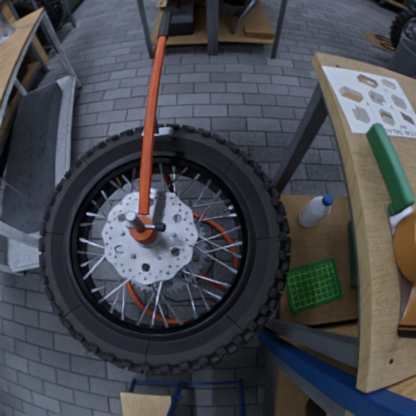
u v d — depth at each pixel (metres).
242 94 1.491
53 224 0.600
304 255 1.011
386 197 0.321
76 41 1.795
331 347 0.405
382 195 0.322
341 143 0.373
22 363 0.977
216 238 1.205
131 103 1.481
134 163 0.692
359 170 0.335
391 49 1.772
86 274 0.603
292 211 1.072
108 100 1.507
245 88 1.504
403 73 1.497
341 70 0.407
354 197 0.340
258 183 0.626
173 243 0.562
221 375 0.999
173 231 0.571
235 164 0.644
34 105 1.213
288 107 1.457
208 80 1.532
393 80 0.408
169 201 0.594
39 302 1.100
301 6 1.958
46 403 0.907
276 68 1.576
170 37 1.541
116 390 0.966
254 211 0.625
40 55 1.587
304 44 1.694
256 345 1.042
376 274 0.286
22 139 1.133
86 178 0.659
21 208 1.001
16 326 1.048
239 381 0.945
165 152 0.683
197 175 0.698
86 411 0.913
